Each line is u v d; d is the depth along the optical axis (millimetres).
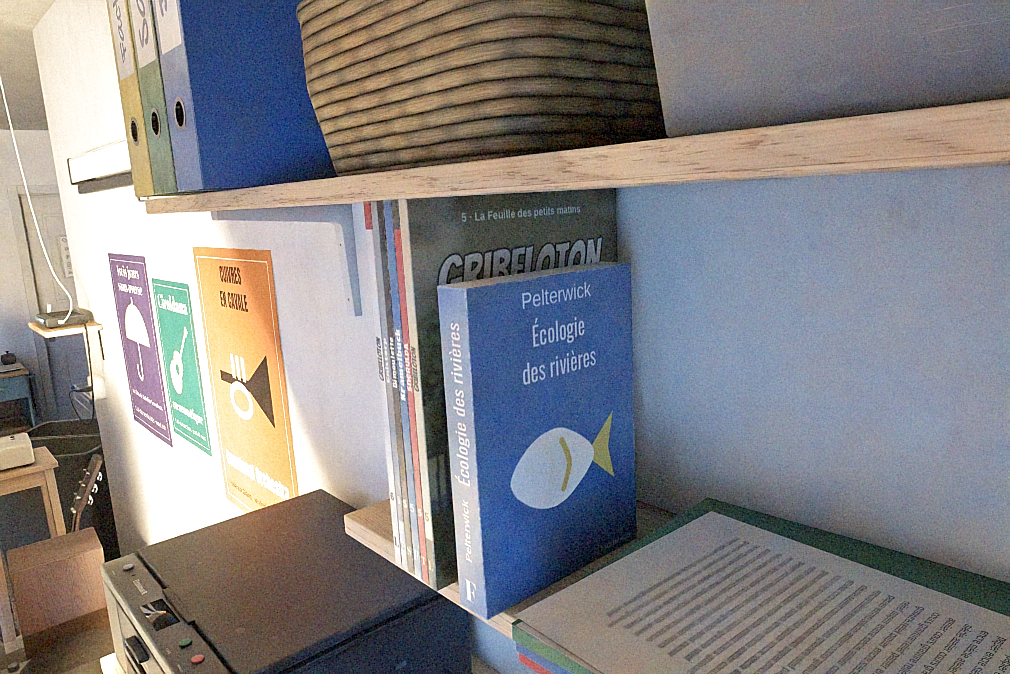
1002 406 452
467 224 535
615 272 564
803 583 469
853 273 509
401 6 471
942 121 242
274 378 1338
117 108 1835
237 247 1375
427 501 541
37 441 3252
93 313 2467
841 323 521
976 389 462
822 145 274
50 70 2349
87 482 2324
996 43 246
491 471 499
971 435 469
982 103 234
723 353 600
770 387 572
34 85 3453
